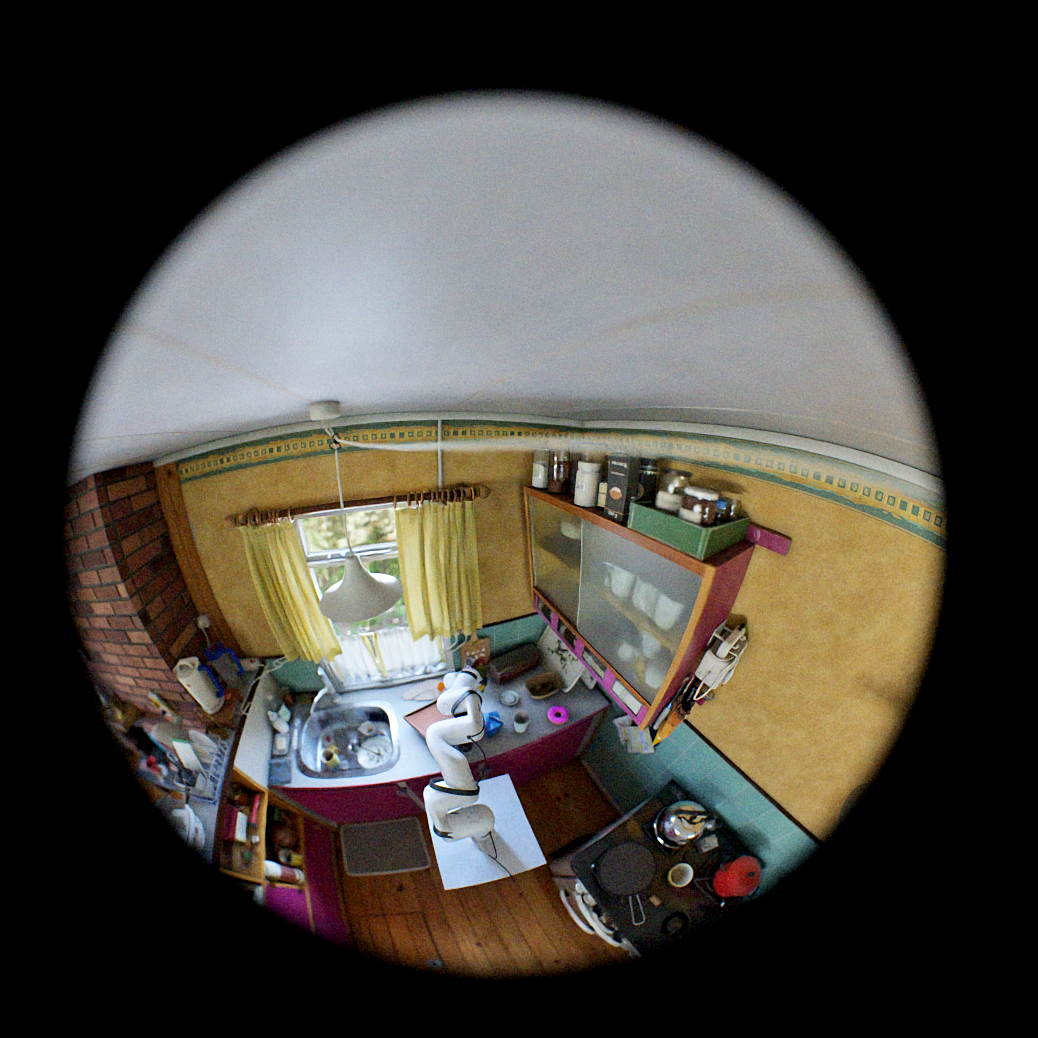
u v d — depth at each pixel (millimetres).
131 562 313
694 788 595
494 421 1026
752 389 229
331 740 935
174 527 549
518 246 90
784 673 410
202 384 155
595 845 485
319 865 416
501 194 51
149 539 419
